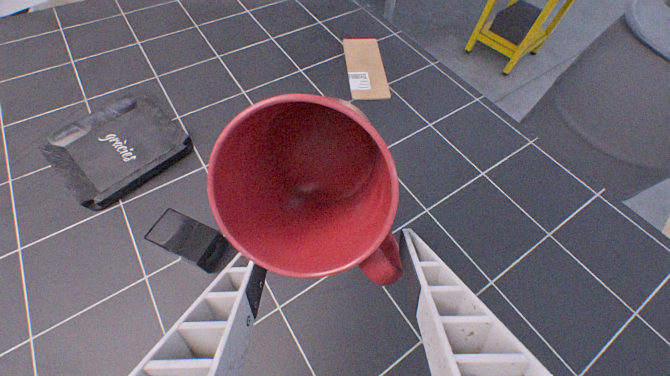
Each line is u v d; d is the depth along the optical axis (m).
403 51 0.610
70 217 0.395
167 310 0.340
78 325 0.330
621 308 0.359
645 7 0.785
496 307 0.354
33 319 0.331
